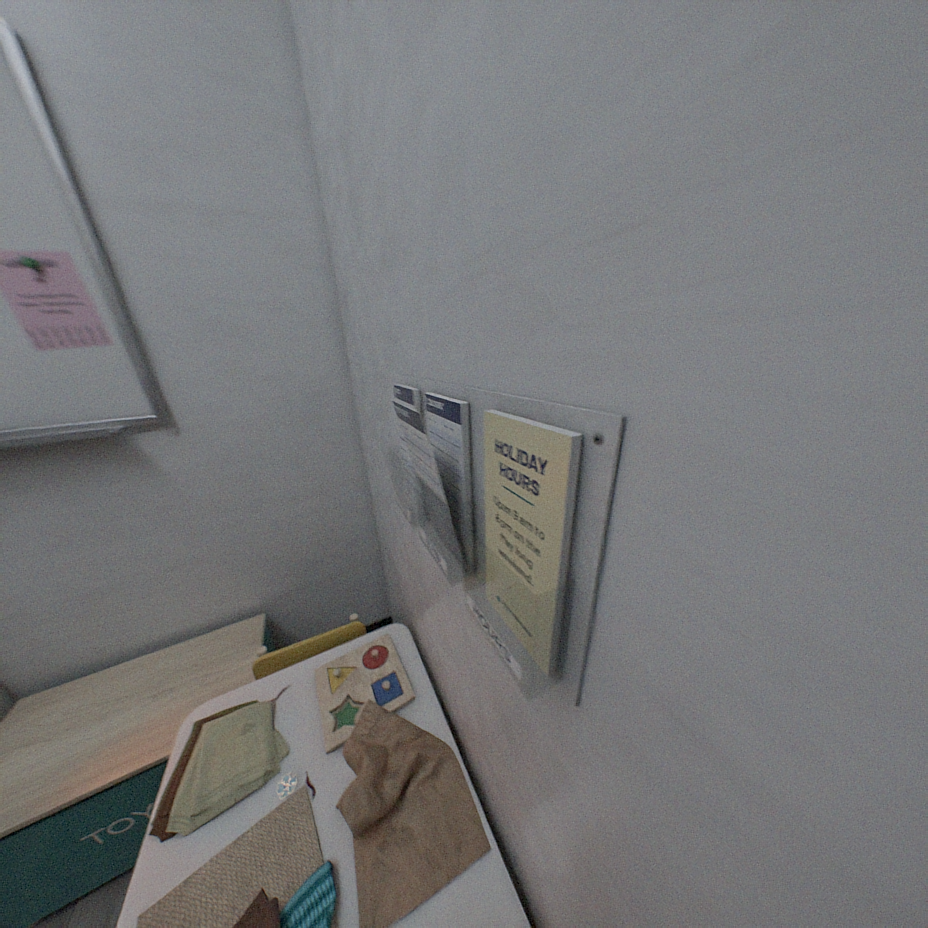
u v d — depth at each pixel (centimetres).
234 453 95.8
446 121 24.6
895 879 10.2
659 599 16.1
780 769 12.6
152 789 75.6
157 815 53.5
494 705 42.0
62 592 87.0
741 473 11.8
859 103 7.9
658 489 14.9
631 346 14.7
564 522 19.5
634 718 19.3
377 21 32.0
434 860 48.2
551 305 18.6
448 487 36.8
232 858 49.0
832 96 8.3
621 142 13.3
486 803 56.7
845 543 9.7
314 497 111.5
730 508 12.4
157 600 98.6
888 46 7.4
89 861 73.6
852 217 8.4
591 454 17.7
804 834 12.3
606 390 16.4
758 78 9.4
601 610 20.0
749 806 14.0
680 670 15.8
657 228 12.7
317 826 52.4
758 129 9.6
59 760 73.0
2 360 68.4
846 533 9.7
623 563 17.7
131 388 79.6
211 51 69.2
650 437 14.8
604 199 14.4
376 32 32.8
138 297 76.0
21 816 64.0
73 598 88.5
